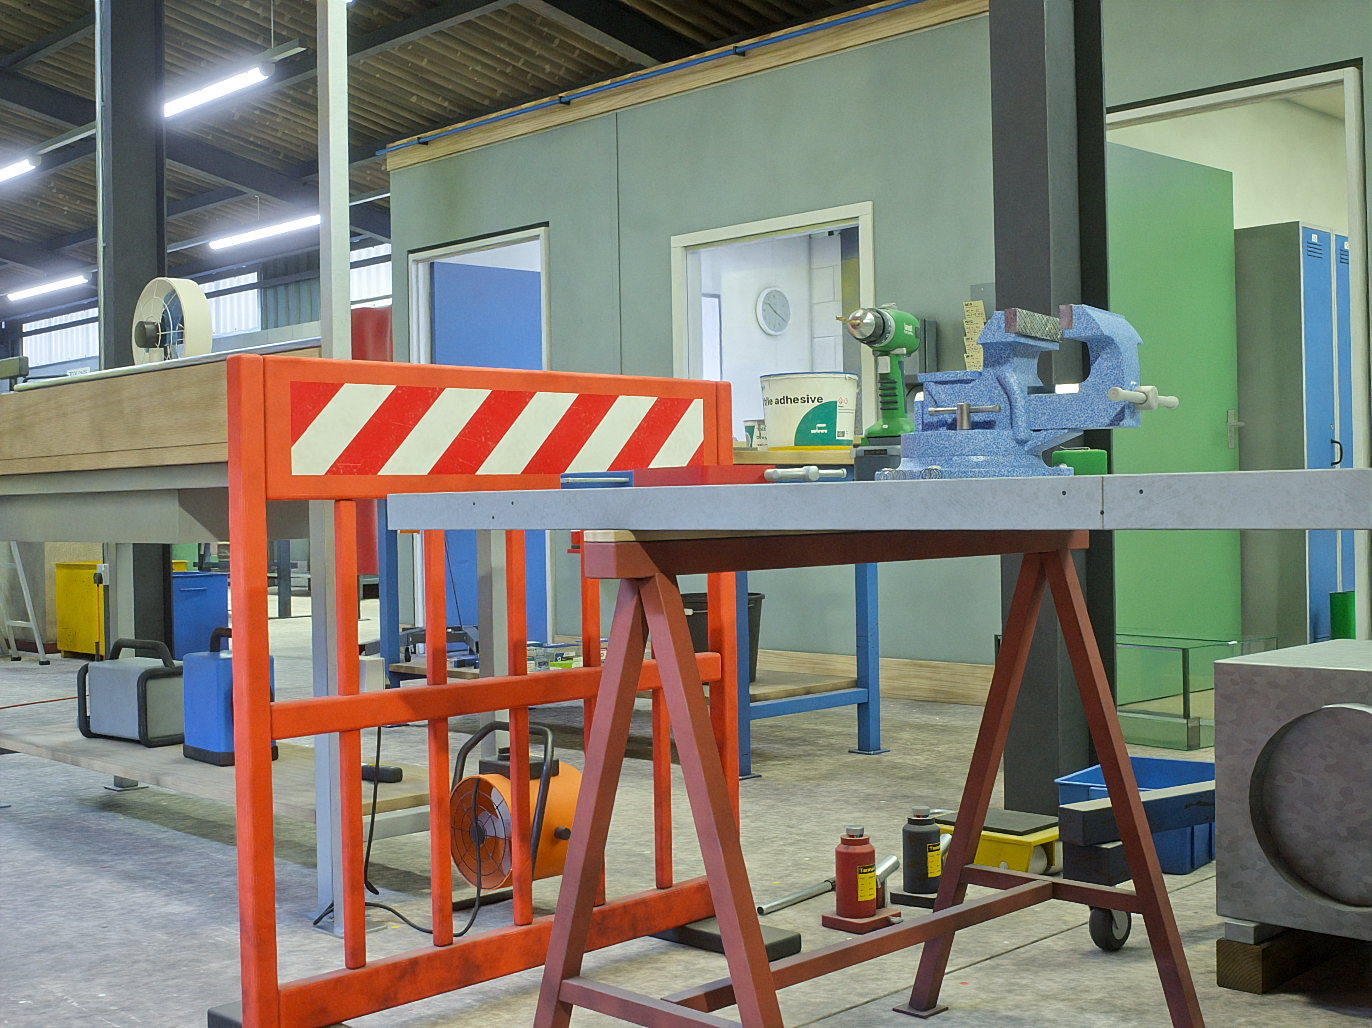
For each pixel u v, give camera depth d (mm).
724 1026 1683
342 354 2983
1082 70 3873
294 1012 2282
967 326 5974
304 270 15554
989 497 1392
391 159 8579
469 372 2520
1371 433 5045
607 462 2729
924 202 6171
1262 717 2508
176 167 13521
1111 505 1309
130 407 3538
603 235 7447
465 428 2513
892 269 6284
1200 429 6286
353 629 2371
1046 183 3673
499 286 8803
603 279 7452
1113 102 5594
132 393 3530
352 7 9933
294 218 12831
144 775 3588
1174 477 1269
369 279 14838
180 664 4026
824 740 5245
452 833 3095
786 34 6546
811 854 3571
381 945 2889
